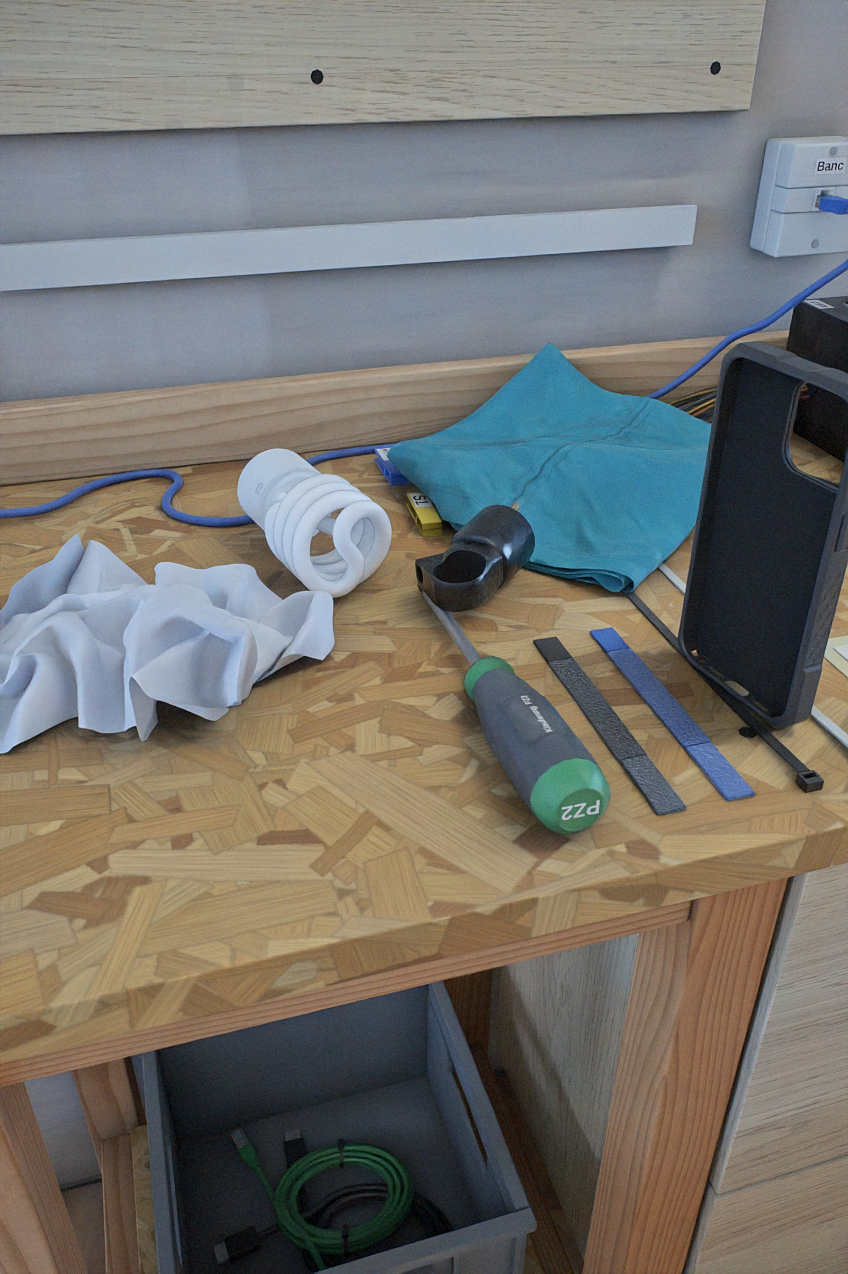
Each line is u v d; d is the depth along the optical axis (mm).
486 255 680
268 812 399
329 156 637
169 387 668
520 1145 953
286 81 595
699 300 760
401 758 427
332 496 512
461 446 645
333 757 427
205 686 446
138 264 622
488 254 680
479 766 423
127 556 577
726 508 448
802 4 670
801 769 414
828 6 676
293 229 637
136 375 672
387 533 530
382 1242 856
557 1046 842
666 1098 538
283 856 379
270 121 603
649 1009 532
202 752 430
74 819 396
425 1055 969
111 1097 931
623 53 640
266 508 556
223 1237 859
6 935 348
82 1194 1081
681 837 387
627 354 734
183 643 428
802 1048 541
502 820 395
